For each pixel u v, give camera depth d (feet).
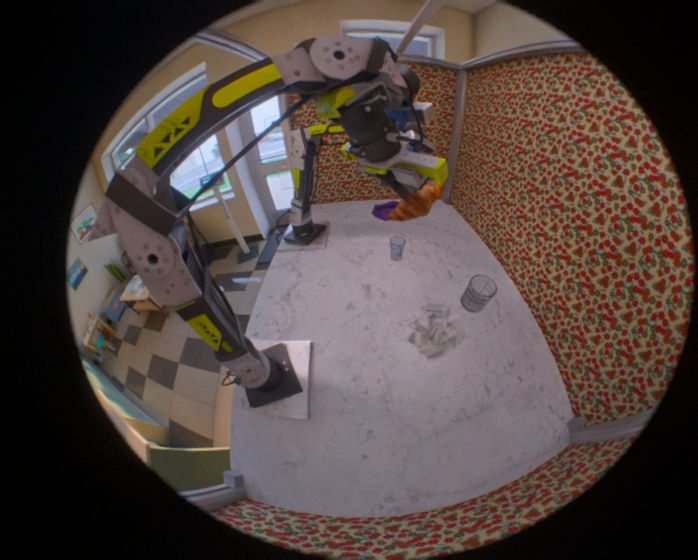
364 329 1.557
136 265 0.225
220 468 1.104
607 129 0.349
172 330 3.729
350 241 2.472
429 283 1.936
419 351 1.361
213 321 0.521
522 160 1.404
